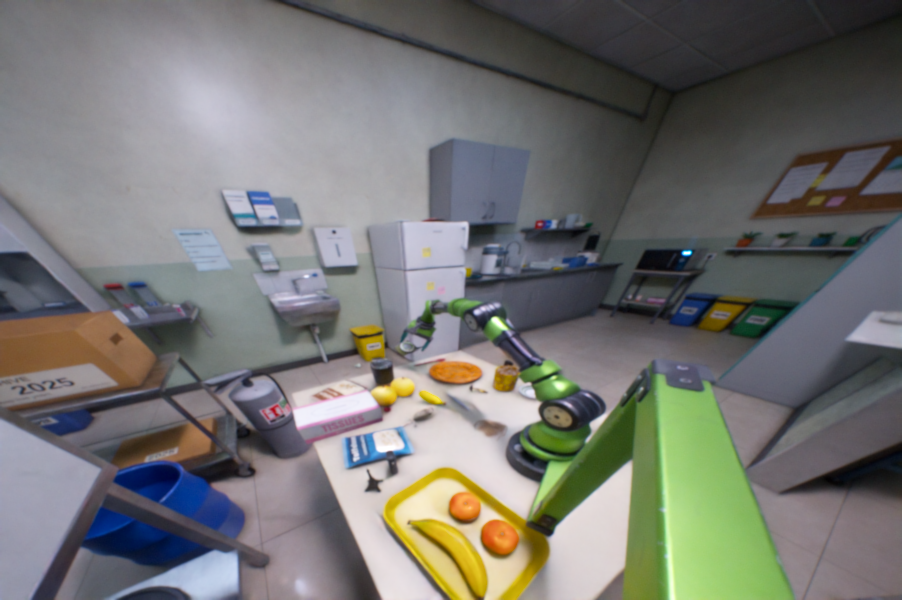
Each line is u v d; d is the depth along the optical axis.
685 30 1.886
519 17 1.722
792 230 2.511
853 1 1.695
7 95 1.099
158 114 1.304
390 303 2.355
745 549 0.076
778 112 2.310
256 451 1.530
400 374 1.022
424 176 2.062
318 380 2.310
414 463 0.610
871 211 2.163
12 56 1.056
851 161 2.139
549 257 3.344
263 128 1.500
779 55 2.192
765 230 2.635
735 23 1.839
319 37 1.398
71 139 1.231
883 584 0.866
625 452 0.227
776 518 1.075
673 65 2.277
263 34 1.309
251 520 1.144
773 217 2.552
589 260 3.212
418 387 0.926
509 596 0.366
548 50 1.945
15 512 0.341
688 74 2.416
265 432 1.291
